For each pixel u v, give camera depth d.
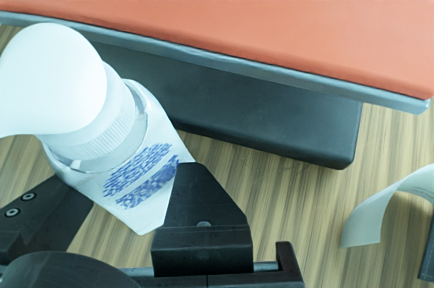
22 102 0.090
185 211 0.146
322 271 0.236
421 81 0.152
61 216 0.161
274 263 0.121
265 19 0.165
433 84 0.152
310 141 0.236
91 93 0.094
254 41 0.162
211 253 0.114
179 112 0.246
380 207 0.179
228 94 0.250
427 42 0.159
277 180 0.258
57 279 0.089
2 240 0.119
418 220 0.245
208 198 0.155
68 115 0.091
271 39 0.162
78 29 0.182
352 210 0.249
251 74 0.176
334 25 0.163
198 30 0.164
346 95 0.171
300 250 0.241
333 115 0.242
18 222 0.143
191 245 0.114
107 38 0.182
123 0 0.172
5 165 0.267
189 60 0.180
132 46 0.183
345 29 0.162
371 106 0.277
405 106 0.165
